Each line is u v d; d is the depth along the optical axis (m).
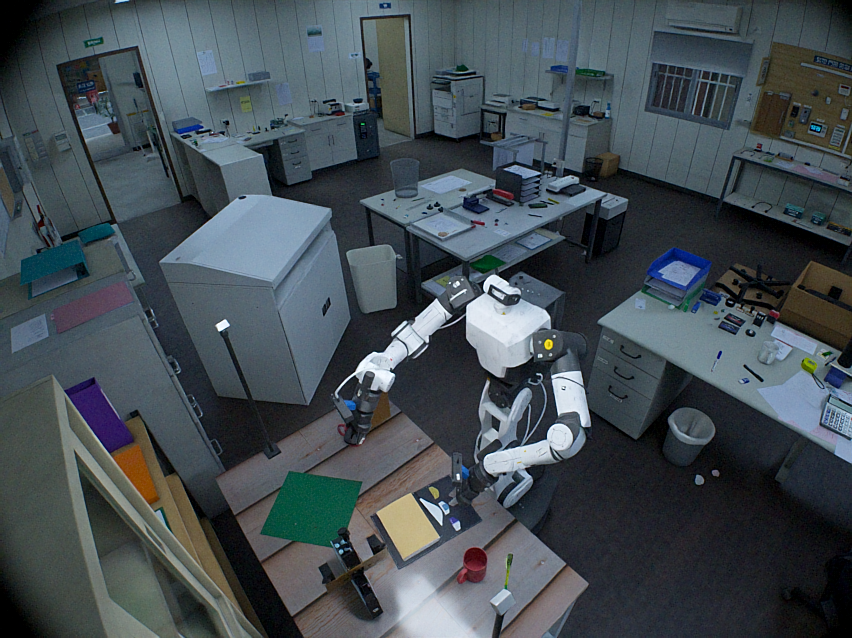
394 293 3.849
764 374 2.132
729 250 4.685
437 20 7.459
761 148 4.956
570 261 4.532
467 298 1.585
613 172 6.554
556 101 6.939
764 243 4.819
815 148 4.531
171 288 2.568
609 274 4.317
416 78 7.746
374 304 3.842
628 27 5.589
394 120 8.603
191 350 3.530
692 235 4.971
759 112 4.820
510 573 1.471
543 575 1.461
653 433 2.780
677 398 3.009
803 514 2.257
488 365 1.602
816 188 4.715
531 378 1.735
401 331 1.651
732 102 5.075
